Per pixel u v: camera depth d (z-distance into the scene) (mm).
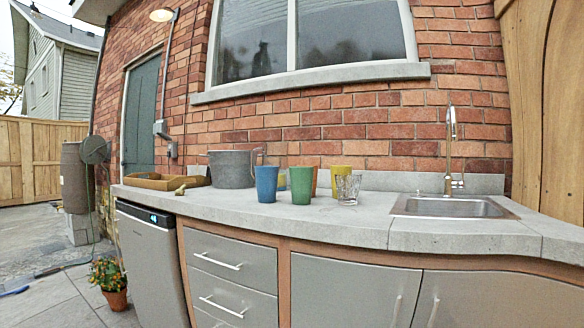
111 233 2571
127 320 1218
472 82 902
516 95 733
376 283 565
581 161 460
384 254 559
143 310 1092
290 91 1332
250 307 752
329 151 1242
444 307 479
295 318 675
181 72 1765
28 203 3976
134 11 2331
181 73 1764
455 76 941
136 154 2255
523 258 394
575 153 471
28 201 3947
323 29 2475
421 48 1006
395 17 2110
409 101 1053
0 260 1849
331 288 621
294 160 1334
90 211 2199
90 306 1268
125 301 1337
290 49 1401
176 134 1790
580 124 464
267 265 712
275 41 2753
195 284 877
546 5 576
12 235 2405
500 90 833
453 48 928
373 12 2210
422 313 506
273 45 2767
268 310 719
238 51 2472
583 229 396
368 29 2252
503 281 411
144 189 1081
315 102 1268
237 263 767
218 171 1164
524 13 647
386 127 1109
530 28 618
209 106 1626
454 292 470
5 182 3735
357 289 588
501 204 666
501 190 836
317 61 2524
